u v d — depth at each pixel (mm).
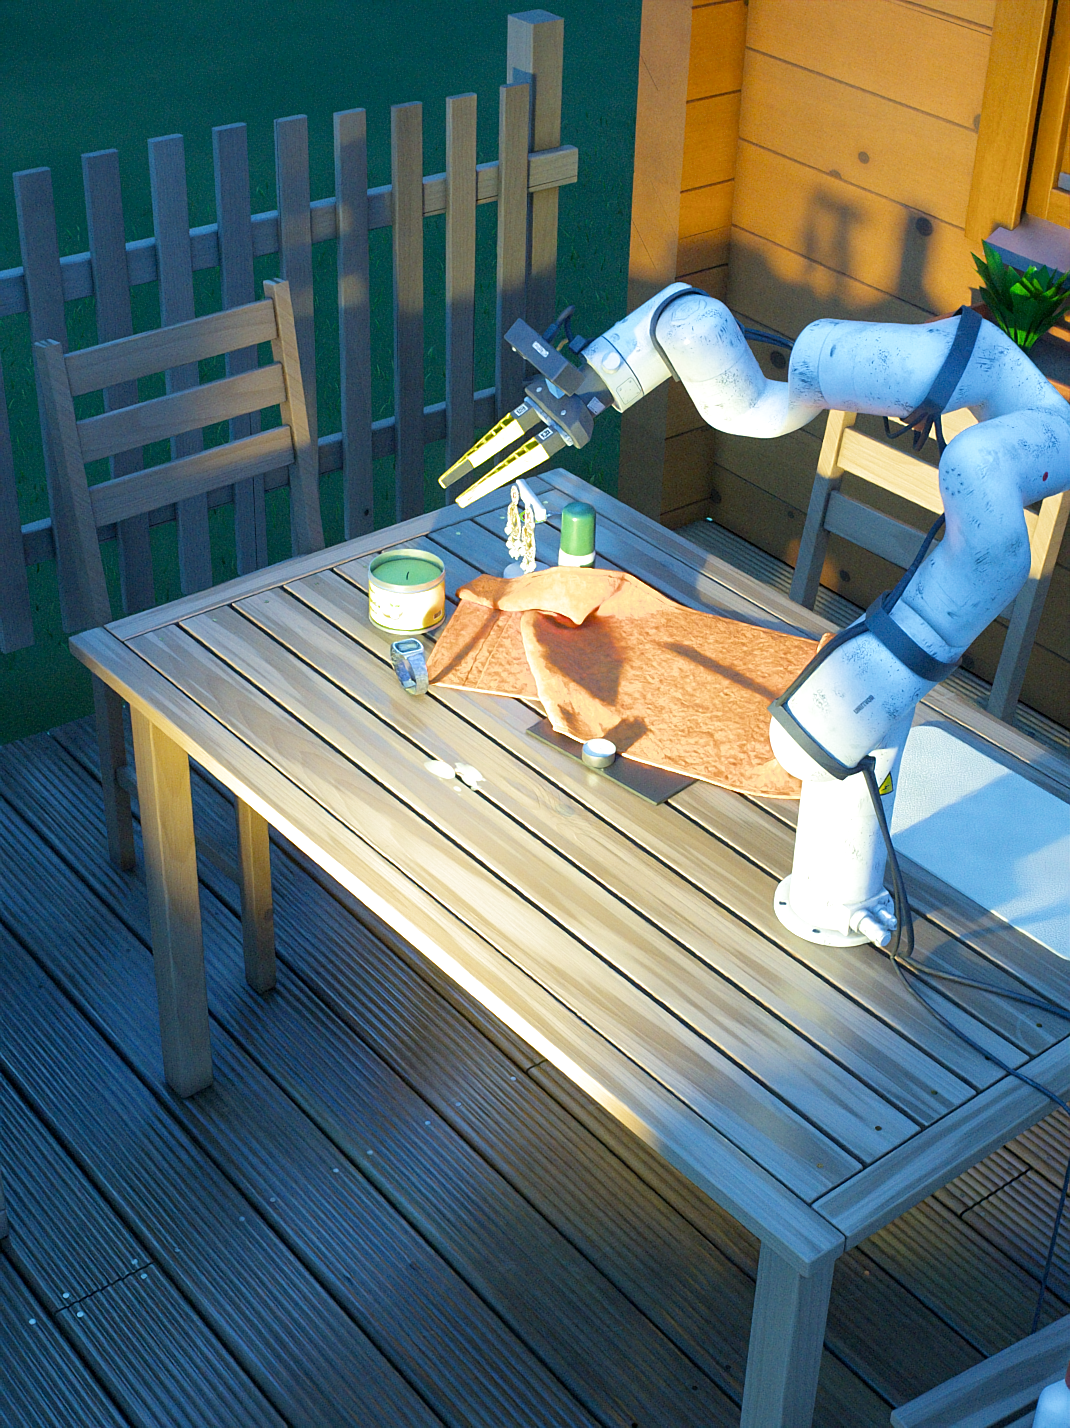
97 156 3582
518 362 4393
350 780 2429
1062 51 3488
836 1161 1953
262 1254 2795
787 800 2428
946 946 2219
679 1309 2745
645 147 4131
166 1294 2733
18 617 3894
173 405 3203
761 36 3986
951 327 1953
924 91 3715
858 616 4238
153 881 2844
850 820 2143
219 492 4079
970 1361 2690
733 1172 1936
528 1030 2095
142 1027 3153
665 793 2424
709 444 4465
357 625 2715
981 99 3621
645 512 4505
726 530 4519
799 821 2196
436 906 2243
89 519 3153
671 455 4406
